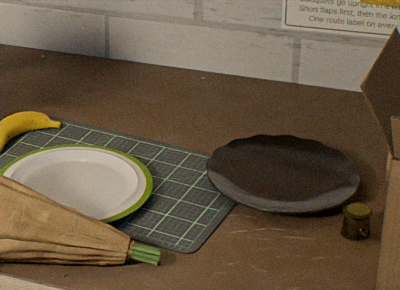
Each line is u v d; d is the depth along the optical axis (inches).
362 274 62.68
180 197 70.91
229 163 72.84
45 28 92.18
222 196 70.69
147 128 79.61
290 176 71.39
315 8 80.94
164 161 75.07
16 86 87.13
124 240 64.22
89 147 75.95
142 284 63.22
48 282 63.98
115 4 88.19
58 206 64.70
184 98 83.39
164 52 88.36
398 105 58.41
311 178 71.08
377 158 73.80
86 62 90.22
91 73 88.32
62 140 78.62
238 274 63.45
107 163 74.48
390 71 58.73
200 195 70.96
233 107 81.59
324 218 67.92
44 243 63.39
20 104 84.32
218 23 85.12
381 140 75.88
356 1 79.34
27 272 64.99
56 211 63.89
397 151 55.16
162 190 71.80
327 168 71.90
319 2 80.59
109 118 81.35
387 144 56.07
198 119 80.30
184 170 73.85
